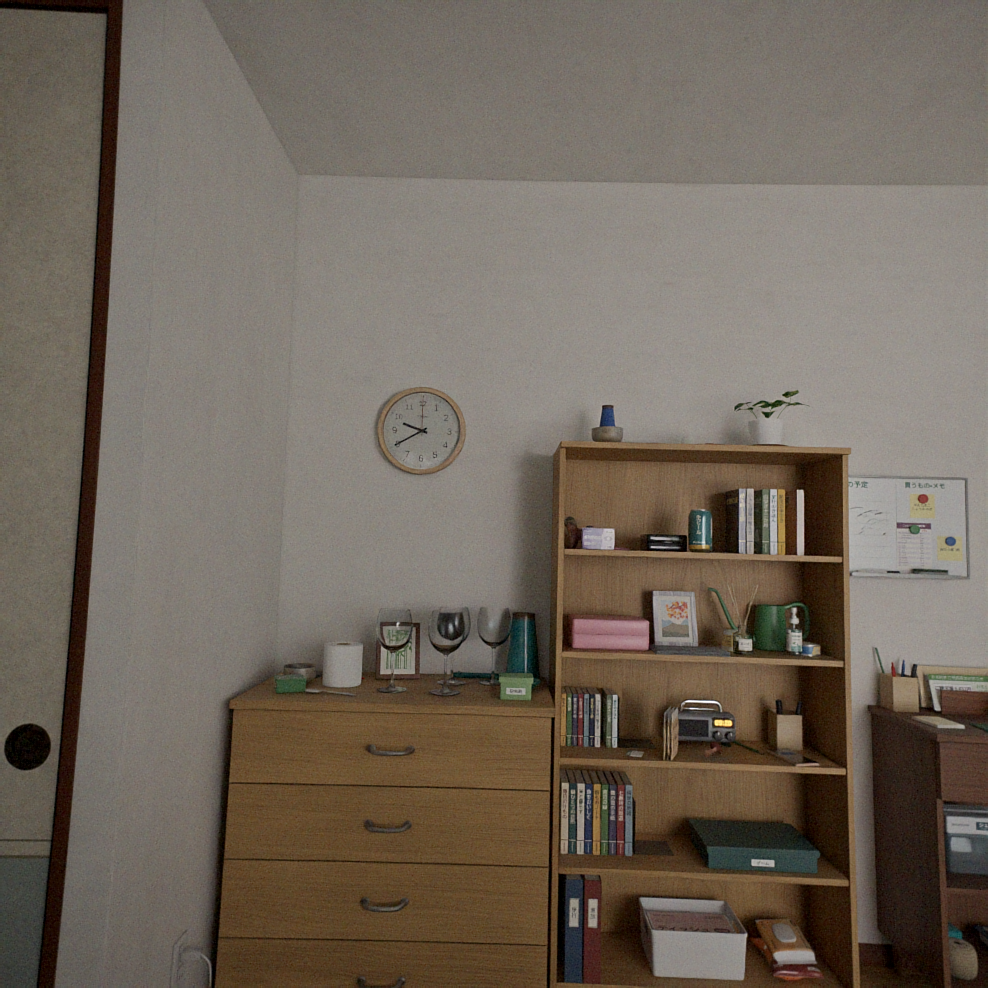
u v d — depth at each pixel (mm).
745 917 2255
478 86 1970
